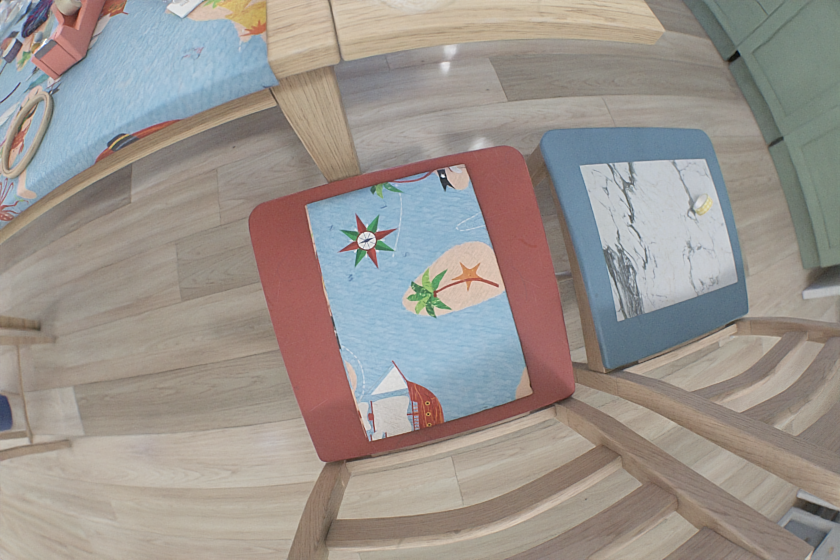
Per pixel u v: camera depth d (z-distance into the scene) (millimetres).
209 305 928
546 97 1034
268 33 216
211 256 946
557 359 485
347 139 443
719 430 247
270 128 1000
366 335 479
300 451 882
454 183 508
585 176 522
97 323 907
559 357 485
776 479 860
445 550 848
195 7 220
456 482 880
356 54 235
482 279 491
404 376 473
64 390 866
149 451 859
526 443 897
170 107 214
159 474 849
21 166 192
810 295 918
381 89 1023
